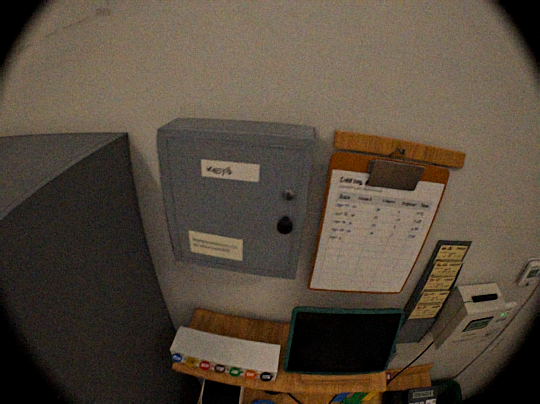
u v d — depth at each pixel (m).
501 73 0.320
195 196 0.437
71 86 0.443
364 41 0.357
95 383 0.336
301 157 0.382
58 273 0.301
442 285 0.530
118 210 0.477
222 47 0.390
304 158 0.384
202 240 0.478
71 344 0.301
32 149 0.401
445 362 0.767
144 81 0.429
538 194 0.405
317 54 0.379
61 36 0.386
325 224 0.486
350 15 0.340
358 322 0.508
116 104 0.455
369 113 0.410
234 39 0.382
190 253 0.499
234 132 0.380
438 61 0.346
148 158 0.501
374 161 0.416
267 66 0.398
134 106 0.453
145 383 0.541
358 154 0.421
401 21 0.329
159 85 0.430
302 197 0.412
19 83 0.445
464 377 0.877
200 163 0.408
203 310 0.691
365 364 0.503
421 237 0.473
